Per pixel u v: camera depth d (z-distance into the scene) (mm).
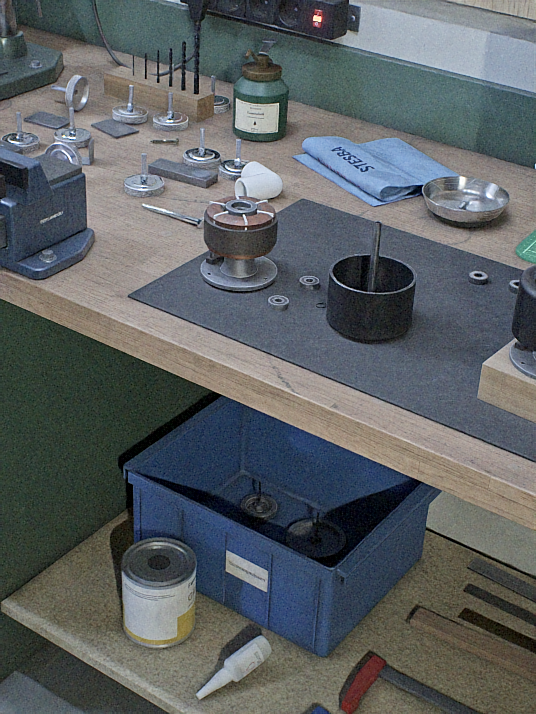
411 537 1885
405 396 1178
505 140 1700
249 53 1594
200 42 1943
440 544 1993
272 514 2017
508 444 1117
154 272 1380
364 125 1809
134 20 2005
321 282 1372
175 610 1737
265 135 1728
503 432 1133
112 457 1953
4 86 1820
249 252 1320
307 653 1771
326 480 2019
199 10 1867
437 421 1146
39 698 1885
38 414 1759
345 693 1708
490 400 1171
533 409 1144
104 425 1905
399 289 1305
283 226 1492
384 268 1306
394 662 1763
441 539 2004
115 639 1777
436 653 1782
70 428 1834
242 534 1743
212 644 1777
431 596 1886
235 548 1771
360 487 1980
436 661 1769
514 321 1144
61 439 1825
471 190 1581
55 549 1908
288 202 1561
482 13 1663
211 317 1293
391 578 1873
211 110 1806
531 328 1118
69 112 1679
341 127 1798
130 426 1965
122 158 1660
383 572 1835
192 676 1723
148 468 1877
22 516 1809
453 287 1376
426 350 1254
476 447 1116
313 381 1199
